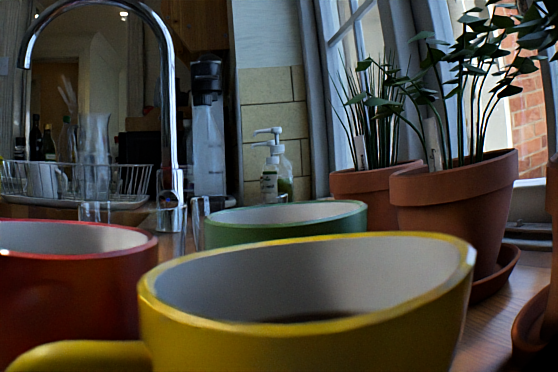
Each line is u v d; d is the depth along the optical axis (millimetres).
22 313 96
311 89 1047
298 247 120
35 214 945
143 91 1774
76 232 176
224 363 52
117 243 168
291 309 112
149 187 1243
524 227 232
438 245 84
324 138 1001
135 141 1296
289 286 116
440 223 199
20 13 1956
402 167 340
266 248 121
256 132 900
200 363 55
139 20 1880
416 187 218
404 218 229
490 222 183
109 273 111
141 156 1280
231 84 1245
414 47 536
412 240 96
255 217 225
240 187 1013
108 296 108
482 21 208
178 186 677
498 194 186
